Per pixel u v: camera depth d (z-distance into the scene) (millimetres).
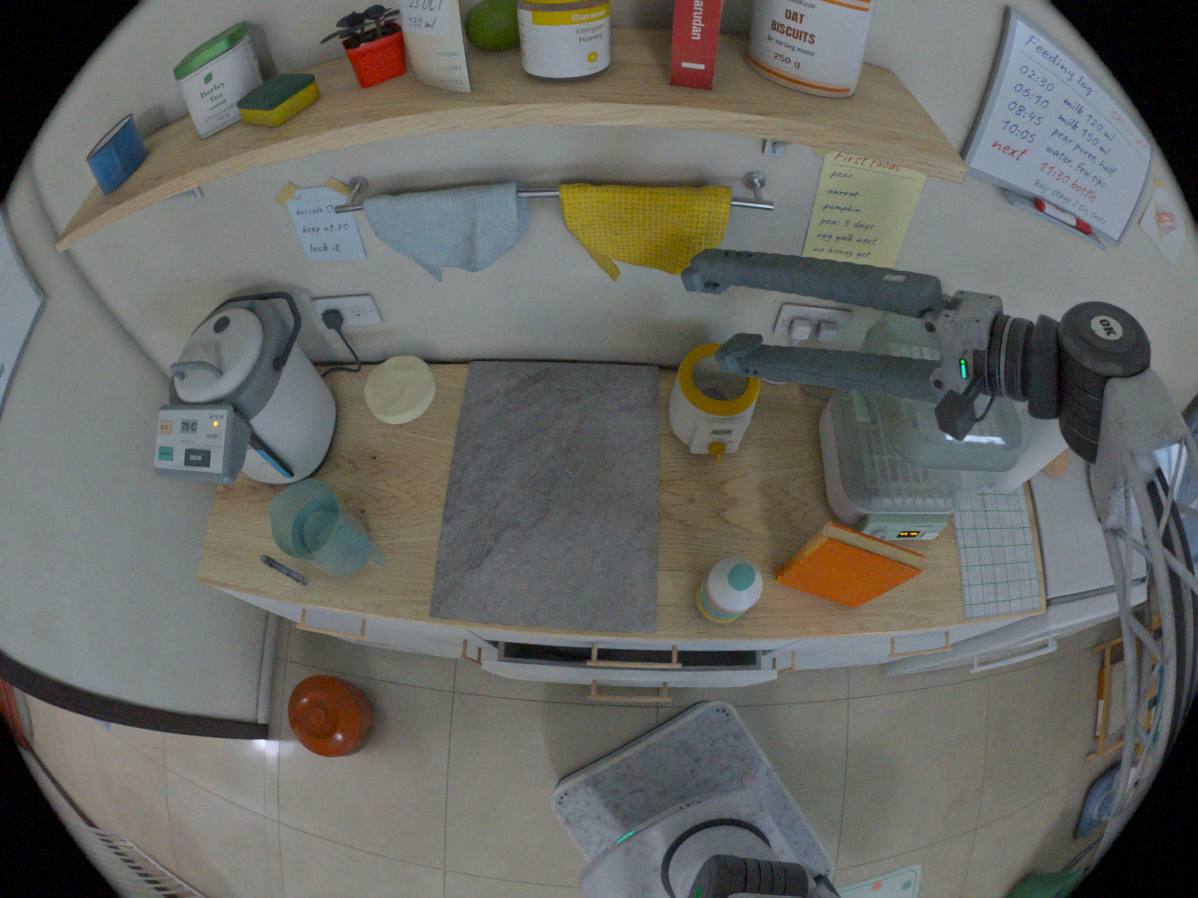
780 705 1497
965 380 351
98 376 803
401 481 901
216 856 1186
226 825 1261
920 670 1359
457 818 1361
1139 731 120
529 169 624
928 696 1465
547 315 889
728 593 676
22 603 509
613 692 1534
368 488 896
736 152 578
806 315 827
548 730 1487
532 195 598
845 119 352
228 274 771
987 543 825
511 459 912
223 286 797
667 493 885
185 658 1101
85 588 749
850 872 1222
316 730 1247
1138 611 1438
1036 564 800
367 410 962
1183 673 92
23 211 379
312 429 845
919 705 1456
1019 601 773
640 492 884
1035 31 250
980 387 330
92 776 1198
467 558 841
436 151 594
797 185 610
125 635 870
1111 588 771
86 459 779
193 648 1145
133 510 950
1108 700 1228
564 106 353
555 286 825
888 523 781
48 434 644
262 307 732
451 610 806
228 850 1212
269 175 595
